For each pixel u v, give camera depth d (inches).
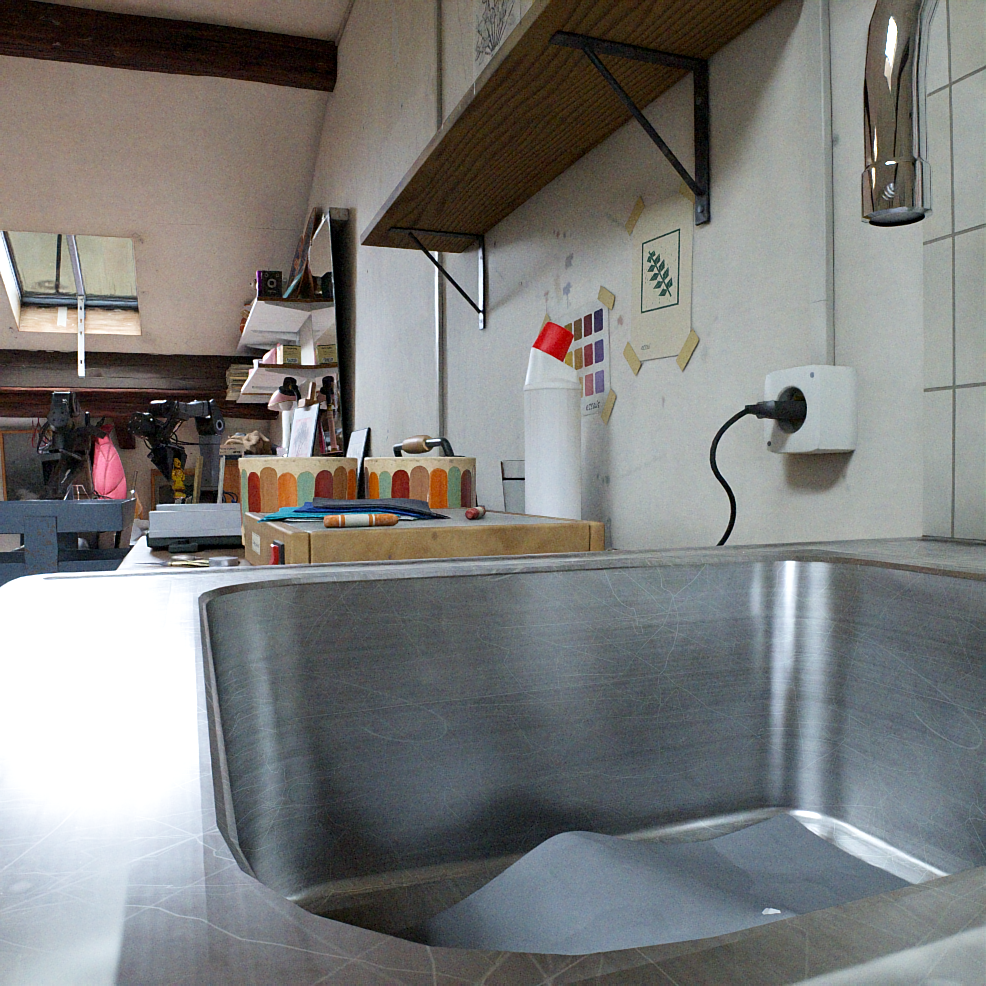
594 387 44.02
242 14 107.87
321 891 15.52
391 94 85.79
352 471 44.22
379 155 91.39
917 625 16.84
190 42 109.15
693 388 35.51
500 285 56.94
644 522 39.58
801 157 28.80
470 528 28.82
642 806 18.06
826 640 18.89
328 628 15.94
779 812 18.93
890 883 15.57
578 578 17.78
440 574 16.82
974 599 15.61
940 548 20.67
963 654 15.76
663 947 3.44
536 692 17.34
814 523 28.72
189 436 211.94
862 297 26.37
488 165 45.83
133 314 173.79
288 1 105.07
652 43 32.38
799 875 15.91
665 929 12.32
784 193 29.71
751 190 31.47
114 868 4.07
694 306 35.29
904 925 3.54
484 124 40.28
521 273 53.35
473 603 16.96
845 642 18.59
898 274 24.95
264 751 15.09
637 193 39.48
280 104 124.49
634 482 40.39
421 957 3.39
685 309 35.83
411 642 16.48
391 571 16.82
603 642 17.91
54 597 13.36
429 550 28.27
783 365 30.06
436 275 69.79
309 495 42.17
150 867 4.15
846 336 27.08
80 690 7.59
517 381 54.36
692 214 35.13
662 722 18.32
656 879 13.83
